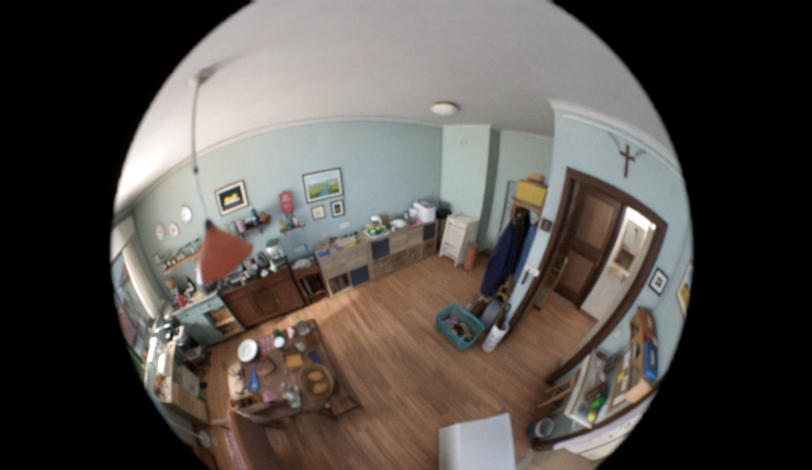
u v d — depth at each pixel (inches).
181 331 33.97
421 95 48.51
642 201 12.78
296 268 87.72
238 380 36.58
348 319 91.50
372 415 49.08
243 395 23.53
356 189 101.83
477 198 116.75
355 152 90.59
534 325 79.89
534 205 45.50
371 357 72.69
